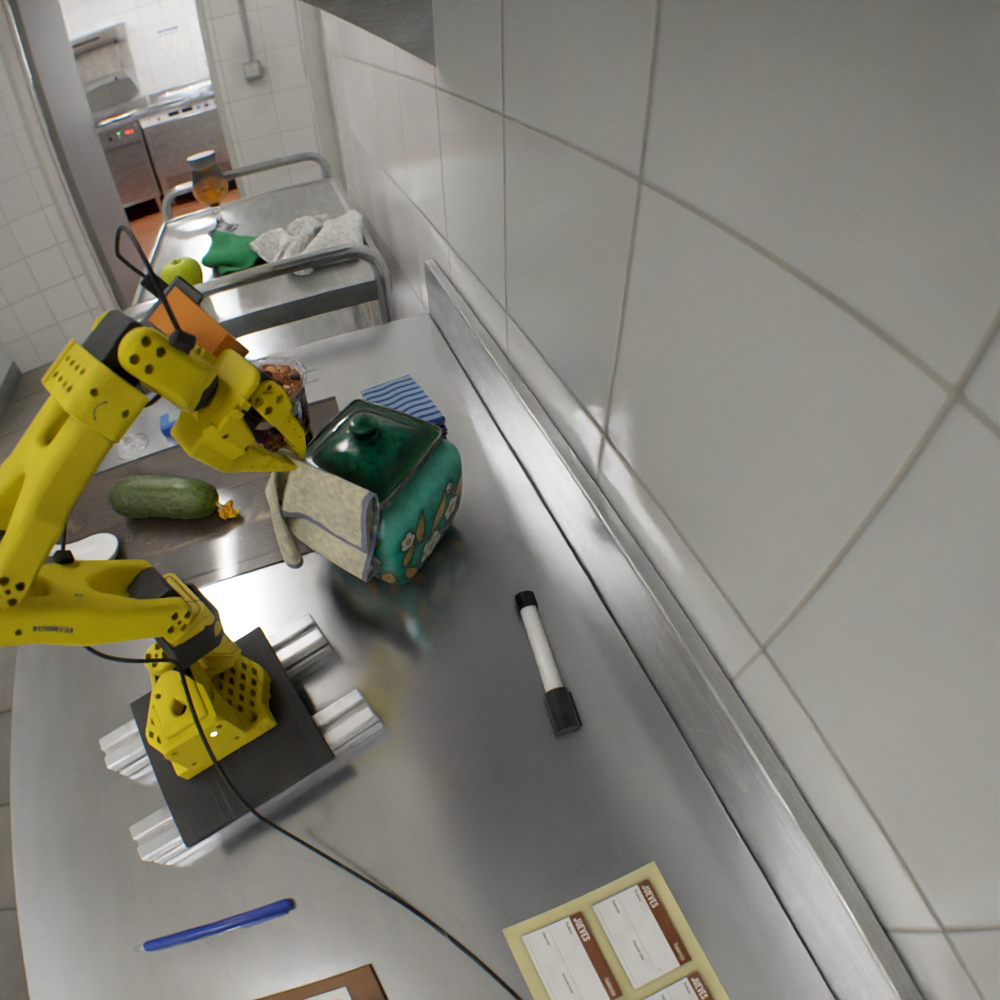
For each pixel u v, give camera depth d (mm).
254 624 466
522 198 419
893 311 163
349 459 411
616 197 299
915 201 138
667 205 260
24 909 267
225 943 286
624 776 382
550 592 493
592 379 415
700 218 241
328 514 389
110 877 304
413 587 496
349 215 1006
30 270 1983
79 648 437
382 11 420
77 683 413
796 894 287
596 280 358
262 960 281
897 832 215
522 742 402
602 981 280
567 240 375
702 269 254
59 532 210
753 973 275
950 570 169
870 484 198
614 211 307
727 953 288
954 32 96
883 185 146
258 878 322
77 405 201
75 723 387
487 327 626
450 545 527
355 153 1180
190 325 294
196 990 257
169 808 320
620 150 277
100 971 250
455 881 331
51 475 200
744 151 198
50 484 201
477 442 621
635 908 314
